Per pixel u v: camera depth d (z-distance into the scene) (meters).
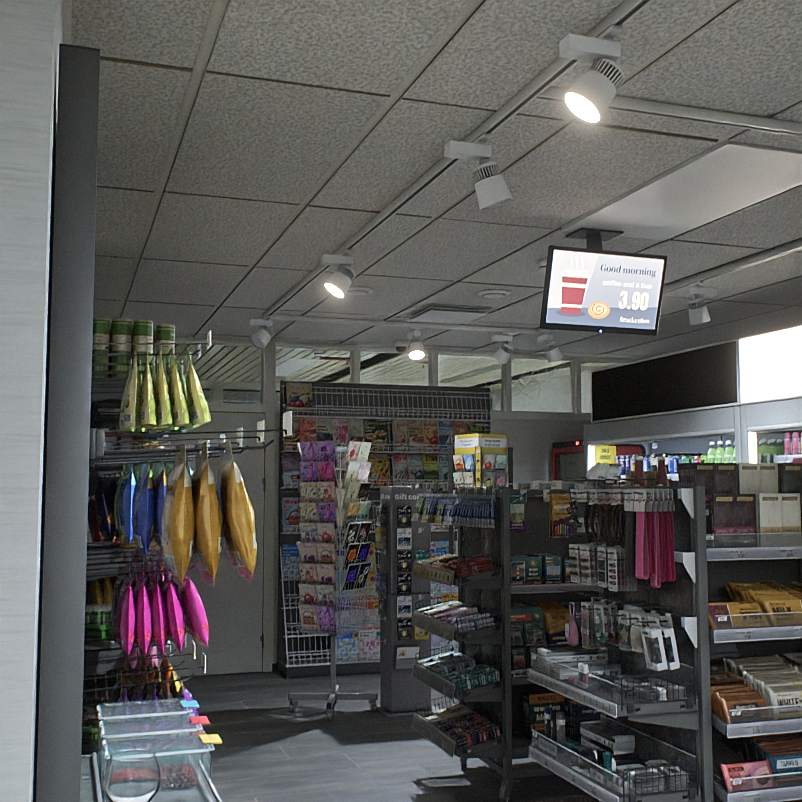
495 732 4.590
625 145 3.450
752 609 3.151
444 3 2.446
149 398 2.574
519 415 8.708
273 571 7.895
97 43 2.664
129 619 2.509
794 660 3.280
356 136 3.398
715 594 3.432
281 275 5.554
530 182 3.865
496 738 4.572
